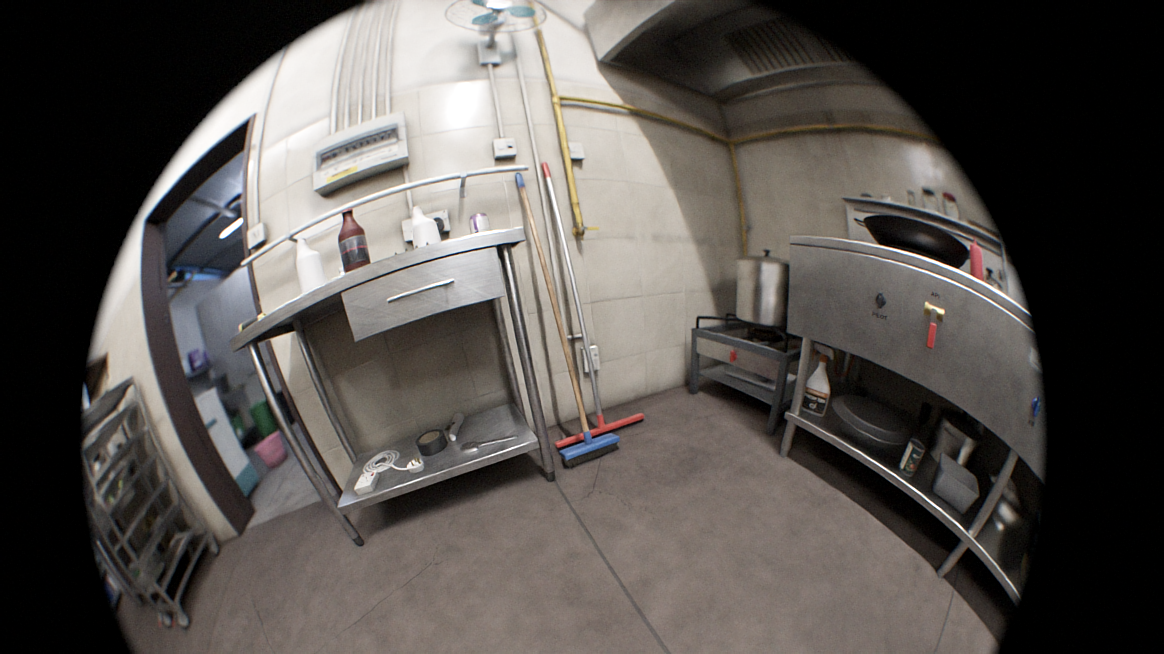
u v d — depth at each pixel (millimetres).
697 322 1315
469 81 495
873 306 407
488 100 586
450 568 779
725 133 904
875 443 611
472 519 953
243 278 1643
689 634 520
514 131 713
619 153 886
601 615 608
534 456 1235
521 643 567
